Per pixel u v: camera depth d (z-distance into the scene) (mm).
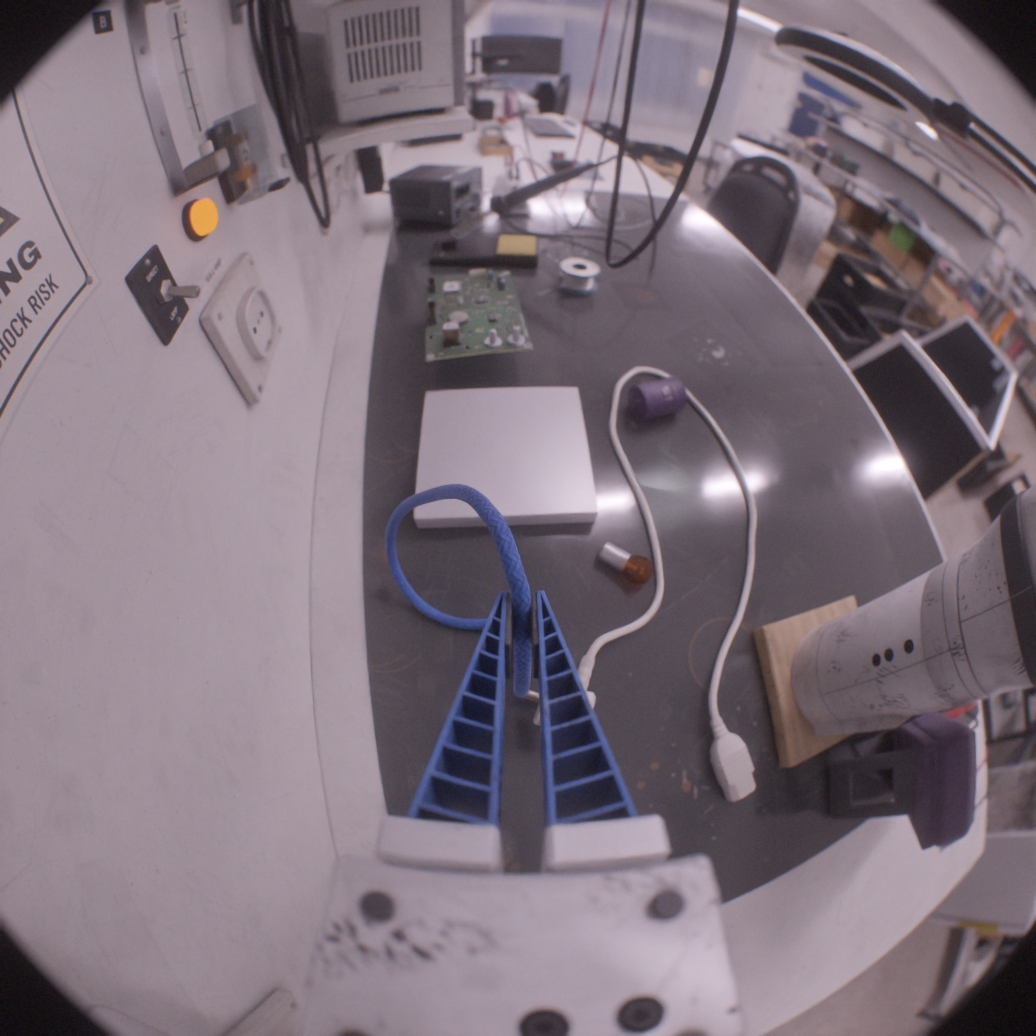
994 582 101
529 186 439
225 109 130
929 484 622
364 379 427
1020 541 85
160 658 128
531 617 169
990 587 103
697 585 329
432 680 291
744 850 223
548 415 380
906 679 155
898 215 1712
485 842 69
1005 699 866
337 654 297
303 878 168
